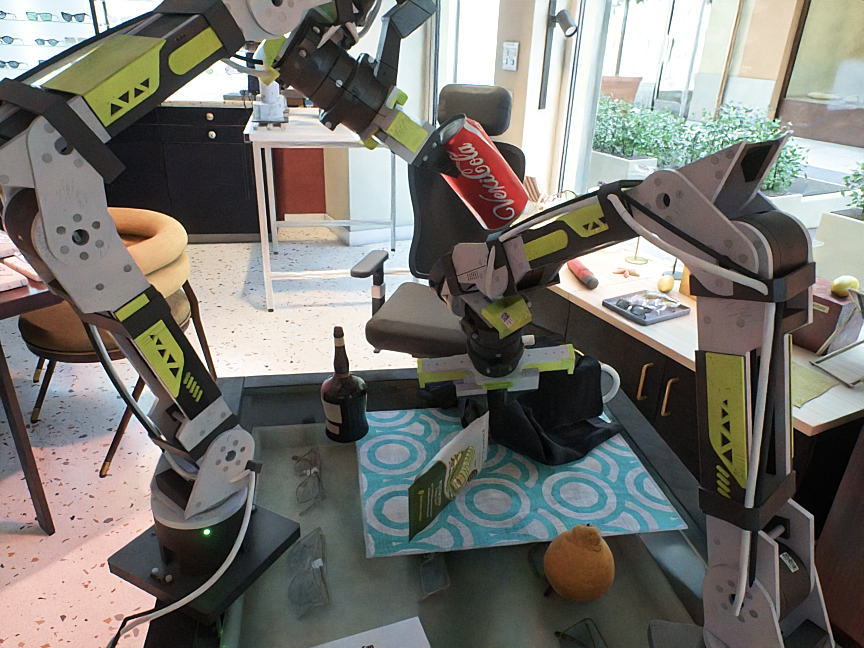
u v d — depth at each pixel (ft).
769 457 1.702
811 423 5.255
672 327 6.854
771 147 1.467
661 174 1.523
